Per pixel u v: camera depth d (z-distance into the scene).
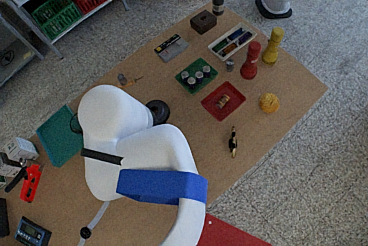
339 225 1.357
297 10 2.017
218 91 0.834
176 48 0.907
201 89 0.854
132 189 0.250
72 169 0.805
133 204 0.740
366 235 1.309
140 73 0.909
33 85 2.070
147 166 0.264
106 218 0.732
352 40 1.839
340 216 1.376
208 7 0.994
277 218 1.439
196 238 0.234
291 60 0.855
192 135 0.798
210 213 1.509
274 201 1.482
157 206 0.730
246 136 0.775
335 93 1.687
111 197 0.282
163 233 0.698
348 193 1.420
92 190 0.276
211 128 0.799
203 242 1.435
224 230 1.447
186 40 0.939
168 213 0.718
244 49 0.894
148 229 0.707
